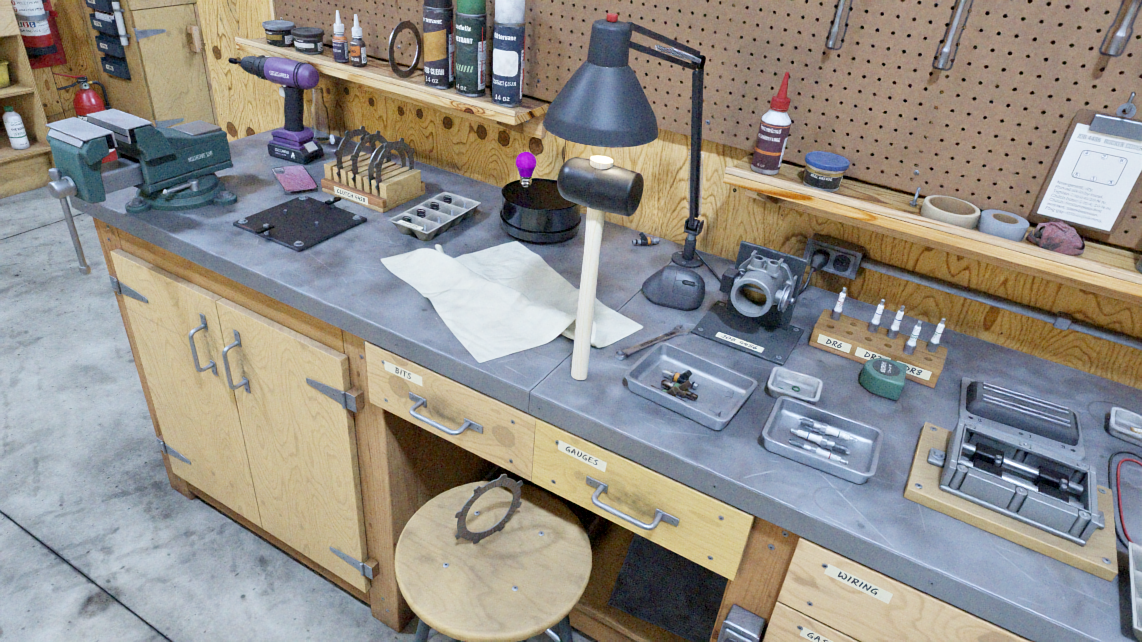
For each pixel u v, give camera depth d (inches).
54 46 144.32
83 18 151.39
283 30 71.71
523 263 58.26
